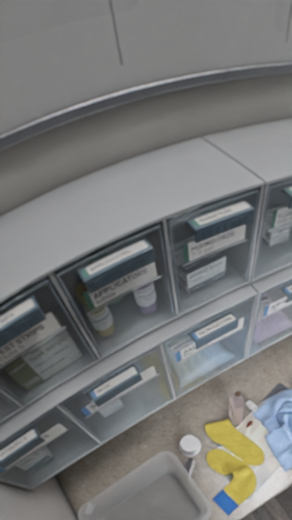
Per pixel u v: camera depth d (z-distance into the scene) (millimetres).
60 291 341
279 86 359
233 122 391
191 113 349
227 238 422
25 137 262
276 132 401
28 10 160
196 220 355
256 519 1794
